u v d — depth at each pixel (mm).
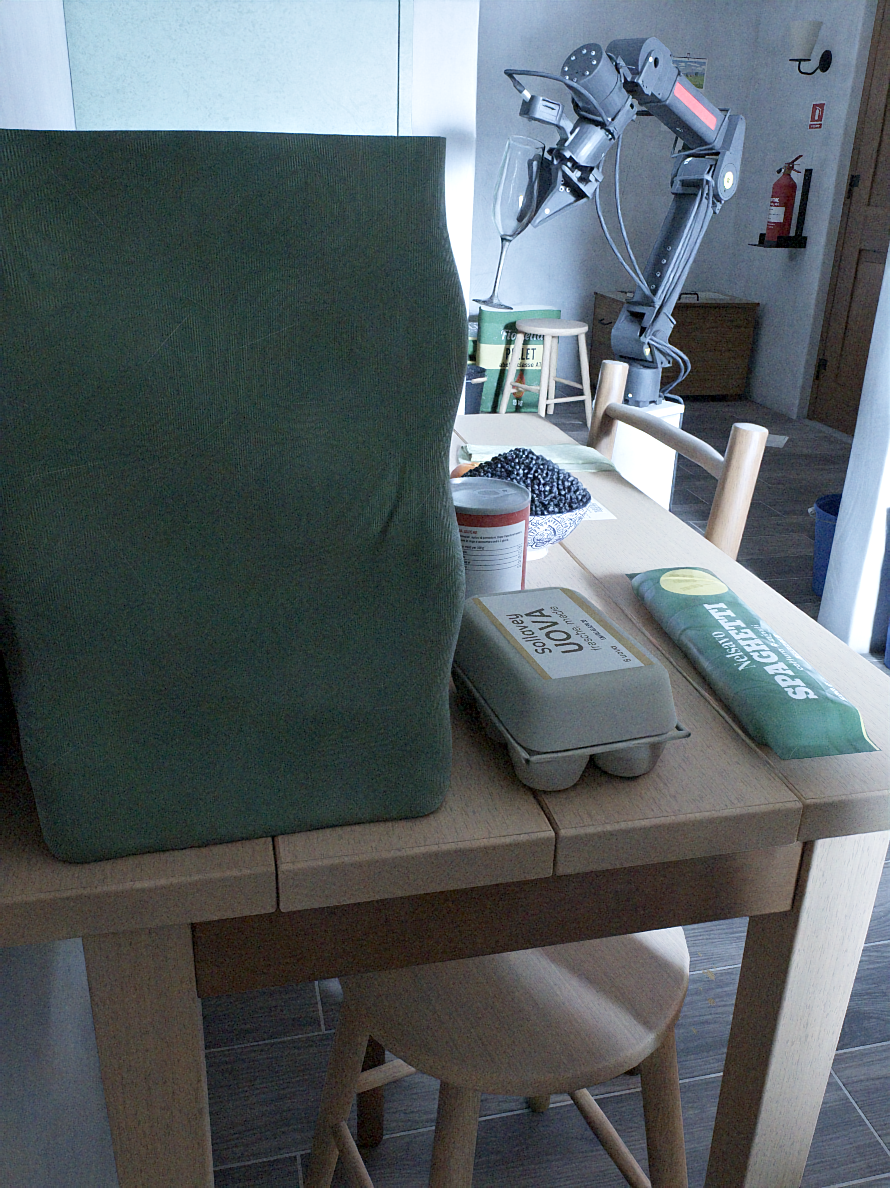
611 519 1032
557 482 890
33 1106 651
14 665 518
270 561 472
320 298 434
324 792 532
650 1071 899
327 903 525
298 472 454
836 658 752
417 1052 790
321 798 532
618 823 555
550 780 567
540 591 670
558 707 549
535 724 552
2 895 484
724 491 1011
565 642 600
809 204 4663
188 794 512
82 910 493
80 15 1192
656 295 1501
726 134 1509
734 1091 789
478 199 4974
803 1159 789
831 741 613
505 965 876
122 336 408
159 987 576
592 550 947
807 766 613
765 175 5002
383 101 1304
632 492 1120
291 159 402
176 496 453
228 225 405
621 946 902
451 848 531
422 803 545
